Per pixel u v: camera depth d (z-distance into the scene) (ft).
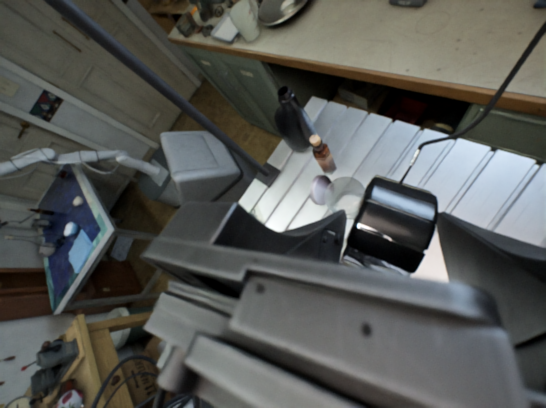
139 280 6.663
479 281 0.230
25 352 4.278
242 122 6.580
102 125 6.885
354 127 1.696
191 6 3.868
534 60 1.246
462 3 1.545
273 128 5.031
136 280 6.624
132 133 7.562
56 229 4.969
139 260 6.955
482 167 1.273
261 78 3.152
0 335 4.274
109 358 3.214
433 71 1.499
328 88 3.924
